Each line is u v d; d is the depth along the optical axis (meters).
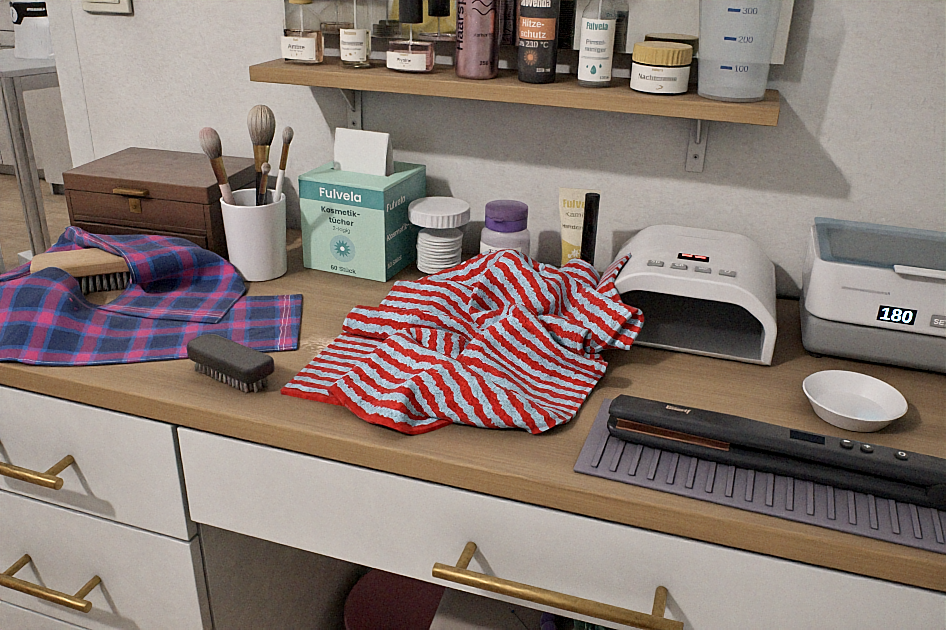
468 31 0.903
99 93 1.207
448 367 0.722
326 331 0.883
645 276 0.834
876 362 0.848
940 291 0.780
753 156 0.957
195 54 1.132
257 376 0.751
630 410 0.680
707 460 0.678
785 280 1.001
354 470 0.712
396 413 0.699
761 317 0.813
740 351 0.848
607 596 0.680
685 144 0.976
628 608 0.679
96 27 1.164
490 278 0.856
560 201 0.963
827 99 0.908
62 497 0.855
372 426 0.718
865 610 0.610
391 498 0.712
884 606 0.603
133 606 0.891
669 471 0.660
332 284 0.998
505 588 0.654
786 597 0.627
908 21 0.854
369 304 0.948
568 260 0.978
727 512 0.622
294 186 1.165
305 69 0.964
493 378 0.762
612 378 0.805
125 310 0.904
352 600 1.217
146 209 1.028
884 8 0.856
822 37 0.886
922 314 0.793
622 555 0.659
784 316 0.946
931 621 0.596
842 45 0.883
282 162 0.968
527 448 0.693
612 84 0.919
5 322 0.835
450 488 0.689
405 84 0.928
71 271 0.934
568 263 0.944
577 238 0.969
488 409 0.706
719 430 0.657
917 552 0.584
